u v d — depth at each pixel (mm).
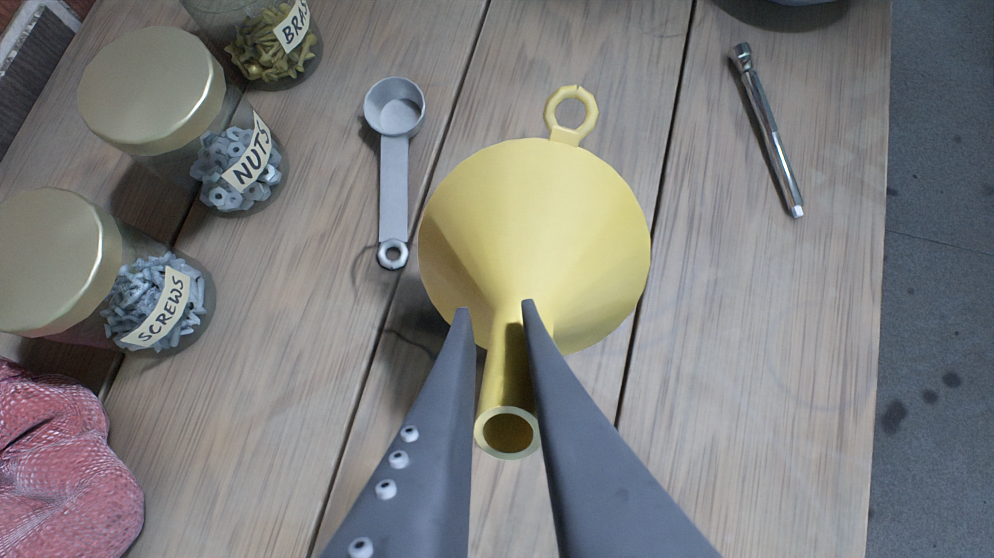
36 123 364
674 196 346
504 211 183
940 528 1085
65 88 373
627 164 352
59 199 236
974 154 1338
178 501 293
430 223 208
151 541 287
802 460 298
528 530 289
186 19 389
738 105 365
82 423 275
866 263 332
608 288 191
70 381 295
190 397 310
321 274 331
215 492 295
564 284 171
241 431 304
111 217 246
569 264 175
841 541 286
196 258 335
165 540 287
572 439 75
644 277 215
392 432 304
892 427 1145
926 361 1186
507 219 181
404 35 383
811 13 388
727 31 384
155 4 394
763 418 305
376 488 68
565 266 174
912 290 1234
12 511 252
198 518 291
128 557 285
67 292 223
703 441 302
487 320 174
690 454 300
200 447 302
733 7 390
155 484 296
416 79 372
